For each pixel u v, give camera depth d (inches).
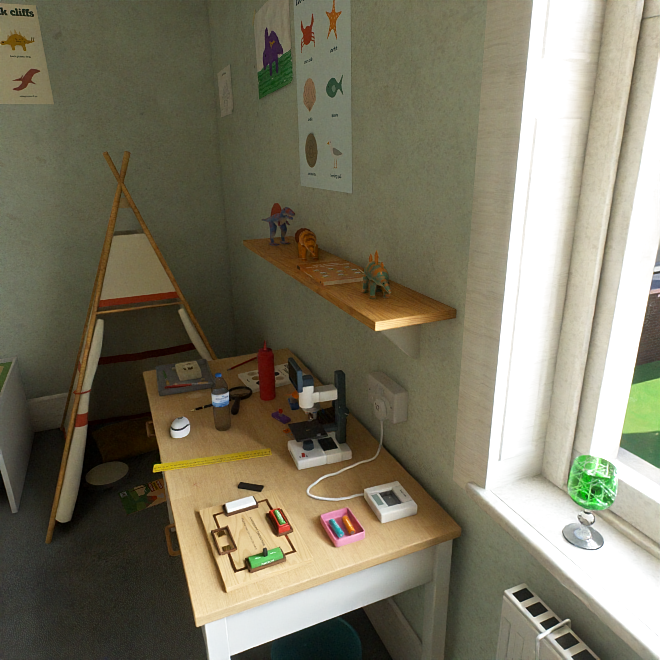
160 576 77.62
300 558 41.58
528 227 35.13
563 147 34.40
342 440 56.02
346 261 58.63
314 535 44.67
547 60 31.91
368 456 55.78
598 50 33.12
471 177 38.49
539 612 35.17
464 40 36.98
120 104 105.47
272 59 74.60
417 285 47.68
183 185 114.80
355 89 53.06
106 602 73.36
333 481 51.77
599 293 36.45
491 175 35.16
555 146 34.13
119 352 110.13
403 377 52.77
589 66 33.23
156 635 68.24
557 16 31.25
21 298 109.35
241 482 51.43
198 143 113.35
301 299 78.81
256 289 103.64
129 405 119.00
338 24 54.25
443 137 40.87
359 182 55.32
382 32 46.76
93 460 106.86
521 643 35.59
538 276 37.04
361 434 60.03
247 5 81.74
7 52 95.98
